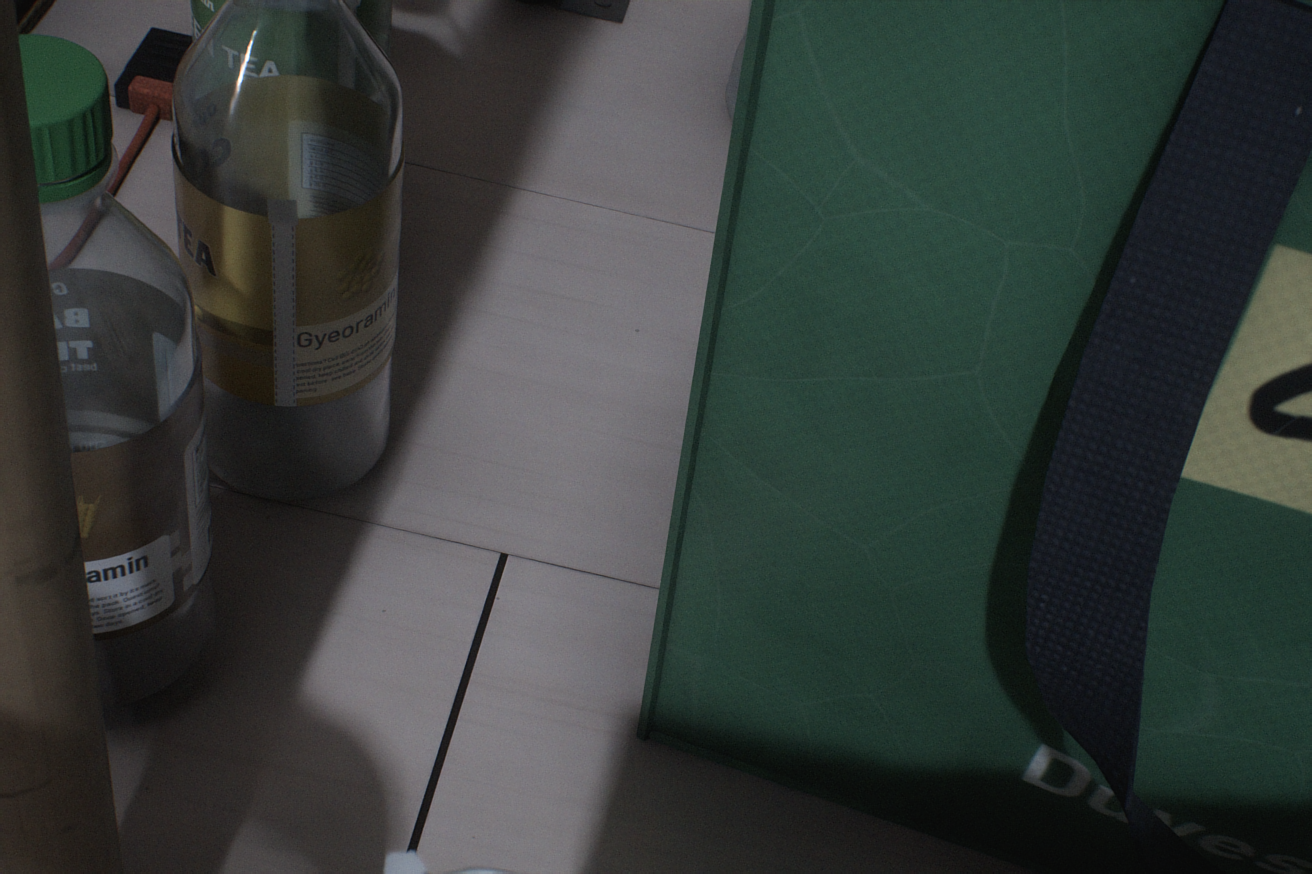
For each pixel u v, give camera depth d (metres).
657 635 0.508
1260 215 0.328
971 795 0.511
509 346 0.655
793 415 0.427
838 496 0.437
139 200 0.678
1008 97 0.355
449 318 0.660
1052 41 0.346
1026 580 0.433
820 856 0.529
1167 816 0.473
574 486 0.613
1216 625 0.421
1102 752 0.372
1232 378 0.370
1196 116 0.328
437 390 0.634
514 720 0.545
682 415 0.644
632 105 0.765
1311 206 0.347
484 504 0.602
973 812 0.518
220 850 0.502
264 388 0.545
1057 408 0.389
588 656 0.566
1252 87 0.325
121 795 0.509
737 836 0.529
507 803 0.526
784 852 0.528
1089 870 0.525
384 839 0.512
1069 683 0.367
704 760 0.546
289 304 0.520
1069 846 0.515
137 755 0.518
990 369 0.390
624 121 0.757
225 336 0.534
